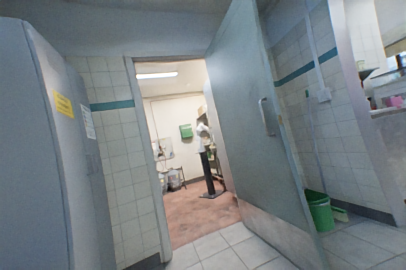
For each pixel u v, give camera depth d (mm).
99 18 1659
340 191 1774
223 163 2590
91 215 1093
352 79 1561
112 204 1495
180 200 3142
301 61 1862
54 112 916
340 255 1264
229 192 2951
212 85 1846
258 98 1199
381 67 2692
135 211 1536
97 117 1544
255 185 1450
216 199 2754
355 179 1631
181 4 1817
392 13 3824
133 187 1555
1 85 865
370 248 1296
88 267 976
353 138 1569
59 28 1559
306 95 1835
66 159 923
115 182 1519
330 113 1690
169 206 2959
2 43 888
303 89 1892
